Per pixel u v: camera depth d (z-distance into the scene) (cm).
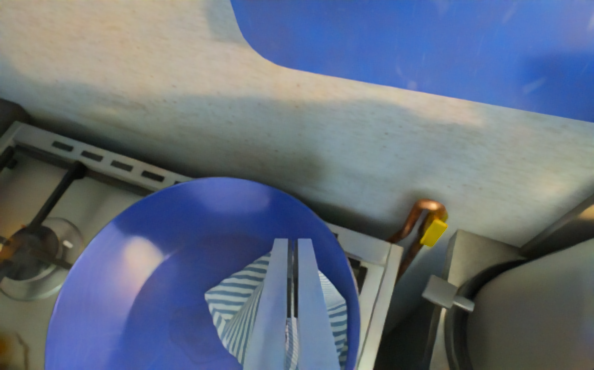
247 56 34.7
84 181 57.2
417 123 34.4
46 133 60.2
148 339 42.4
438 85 27.8
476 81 26.4
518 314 31.1
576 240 38.9
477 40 23.8
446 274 46.4
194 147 54.4
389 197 47.2
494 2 21.6
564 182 34.2
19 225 54.3
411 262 56.8
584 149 30.3
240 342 25.1
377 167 42.6
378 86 32.2
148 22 35.5
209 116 45.9
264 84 37.2
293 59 30.6
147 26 36.0
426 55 26.0
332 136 40.6
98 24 38.3
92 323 40.5
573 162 31.8
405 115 34.1
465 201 42.2
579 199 35.4
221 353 41.5
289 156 47.3
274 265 17.5
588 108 25.1
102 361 39.9
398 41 25.9
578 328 24.8
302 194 55.1
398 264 49.5
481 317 36.9
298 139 43.4
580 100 24.8
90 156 57.8
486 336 35.3
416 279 68.4
